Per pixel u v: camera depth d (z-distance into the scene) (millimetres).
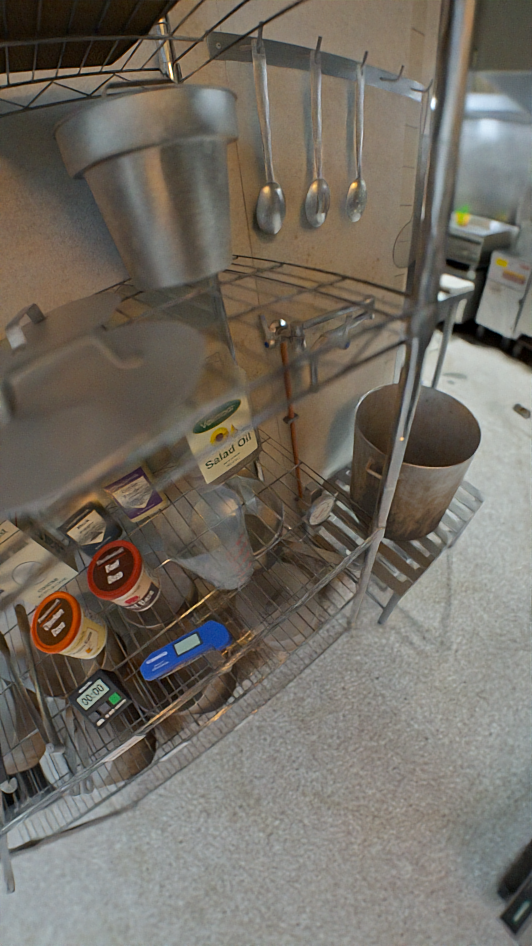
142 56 186
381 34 281
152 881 716
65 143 153
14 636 632
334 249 633
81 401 160
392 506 908
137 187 204
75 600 410
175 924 621
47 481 132
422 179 613
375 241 687
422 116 463
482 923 575
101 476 143
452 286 1177
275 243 537
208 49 213
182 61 212
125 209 222
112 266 380
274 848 819
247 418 580
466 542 1498
